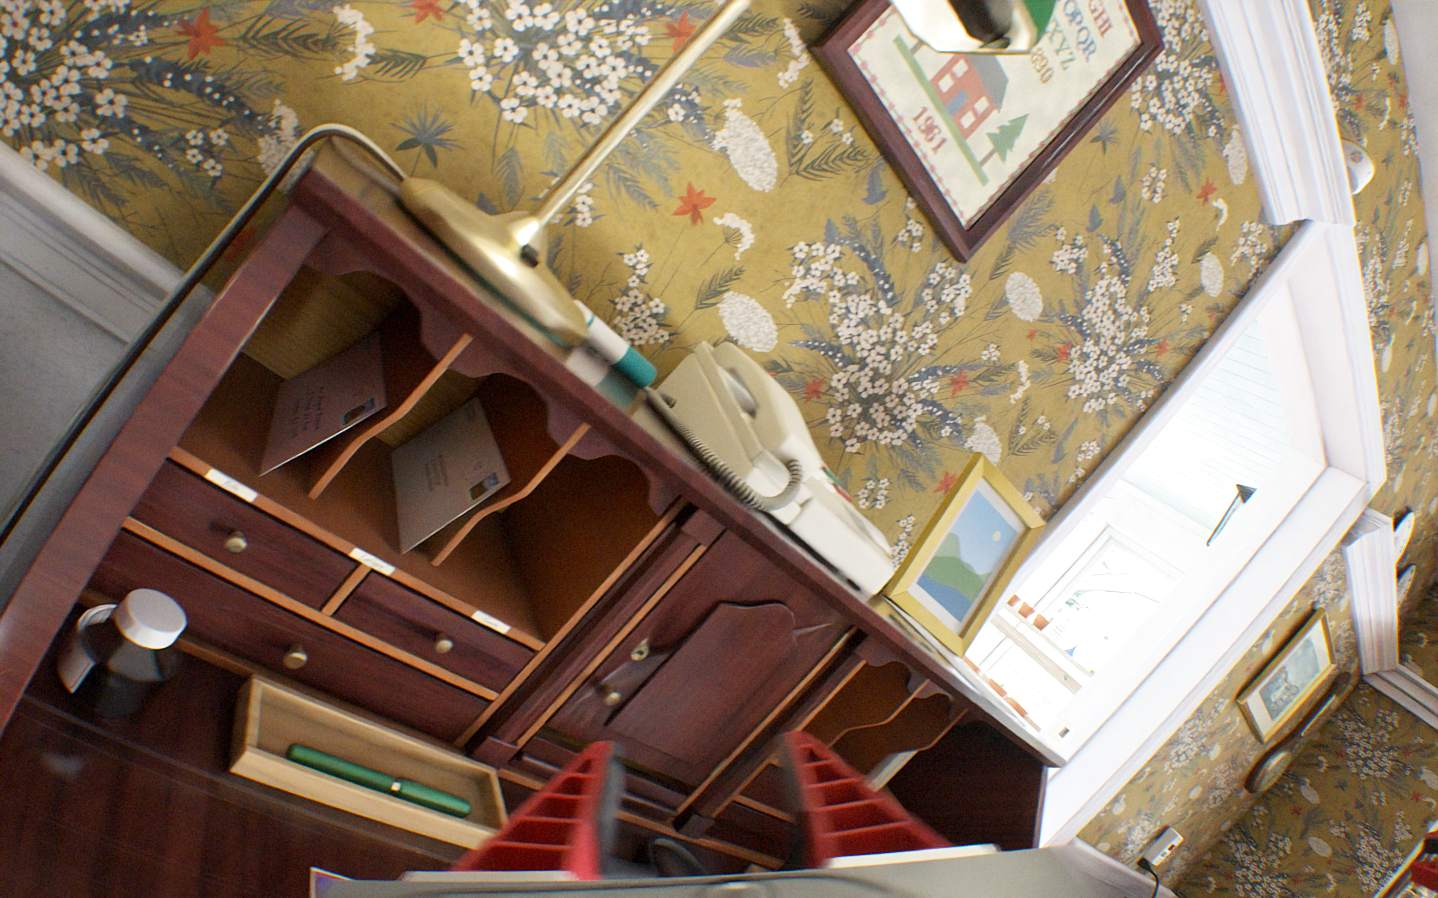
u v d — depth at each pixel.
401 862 0.443
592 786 0.147
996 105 0.800
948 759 0.919
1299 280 1.326
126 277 0.548
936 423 0.981
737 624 0.632
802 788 0.146
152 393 0.278
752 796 0.746
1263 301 1.160
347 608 0.489
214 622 0.455
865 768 0.873
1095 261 0.979
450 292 0.364
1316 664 1.985
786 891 0.091
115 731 0.363
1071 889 0.086
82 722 0.350
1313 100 0.936
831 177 0.776
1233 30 0.886
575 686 0.594
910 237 0.846
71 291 0.539
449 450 0.602
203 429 0.443
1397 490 1.792
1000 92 0.795
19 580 0.247
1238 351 2.305
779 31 0.693
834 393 0.894
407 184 0.456
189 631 0.450
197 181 0.557
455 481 0.558
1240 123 0.985
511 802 0.577
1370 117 1.119
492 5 0.591
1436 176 1.231
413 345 0.509
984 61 0.772
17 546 0.600
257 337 0.583
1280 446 2.561
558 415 0.493
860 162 0.782
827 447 0.924
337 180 0.334
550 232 0.686
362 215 0.334
